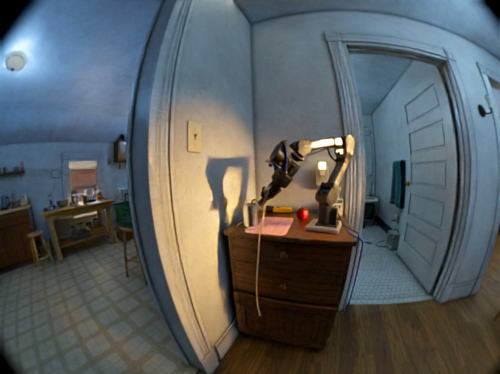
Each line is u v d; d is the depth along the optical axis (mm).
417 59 592
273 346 783
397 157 2002
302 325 667
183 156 543
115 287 1175
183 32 396
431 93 760
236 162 903
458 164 699
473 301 410
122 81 1397
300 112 976
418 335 516
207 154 668
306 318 654
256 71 1031
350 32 695
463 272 575
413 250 1269
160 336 775
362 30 663
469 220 553
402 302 884
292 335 698
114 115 2271
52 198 1568
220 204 772
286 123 1022
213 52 612
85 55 653
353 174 903
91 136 2206
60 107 1161
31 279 595
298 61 909
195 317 550
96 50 685
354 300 1096
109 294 1047
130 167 454
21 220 744
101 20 398
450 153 707
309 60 880
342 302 1008
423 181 1164
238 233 710
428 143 1006
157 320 919
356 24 663
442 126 748
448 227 750
